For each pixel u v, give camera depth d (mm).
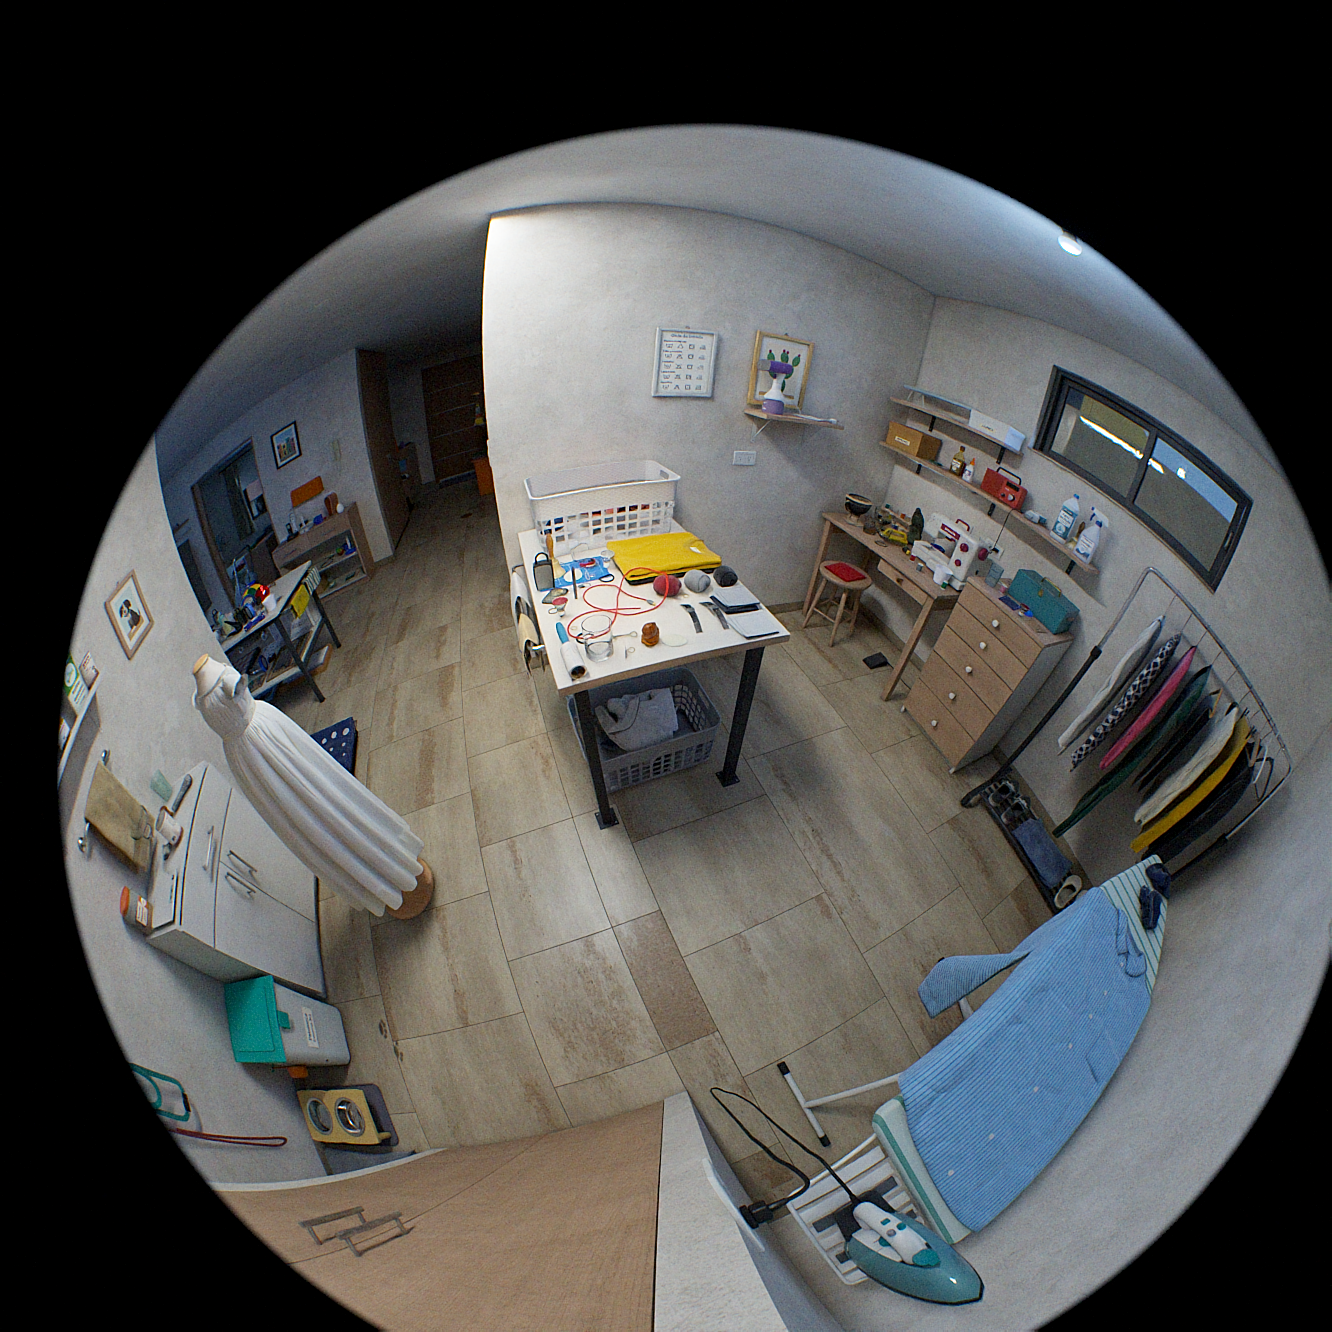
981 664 1582
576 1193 379
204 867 545
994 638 1468
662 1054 1180
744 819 1733
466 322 1771
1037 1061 446
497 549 3014
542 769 1783
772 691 2182
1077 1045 449
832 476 1886
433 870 1451
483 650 2218
